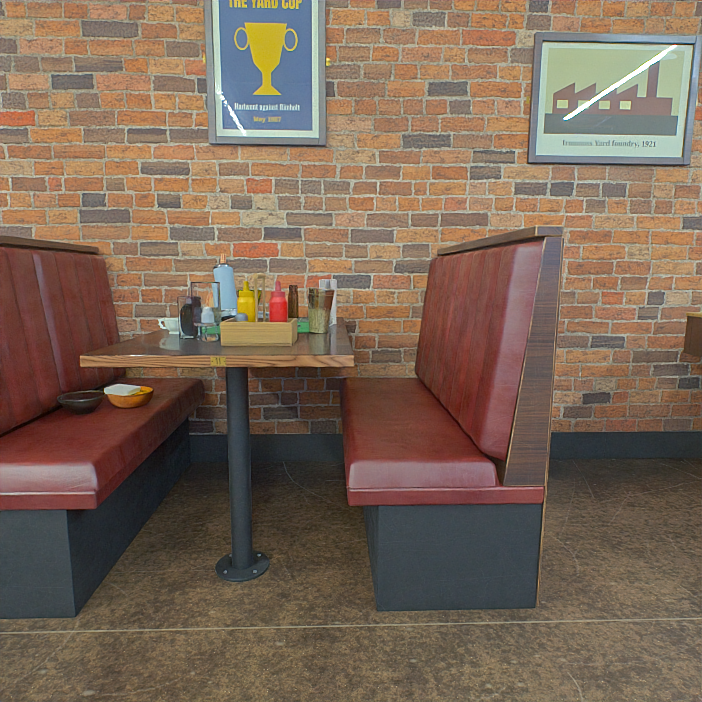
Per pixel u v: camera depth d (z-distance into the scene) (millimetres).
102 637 1342
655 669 1242
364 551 1767
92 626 1384
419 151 2398
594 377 2606
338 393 2569
